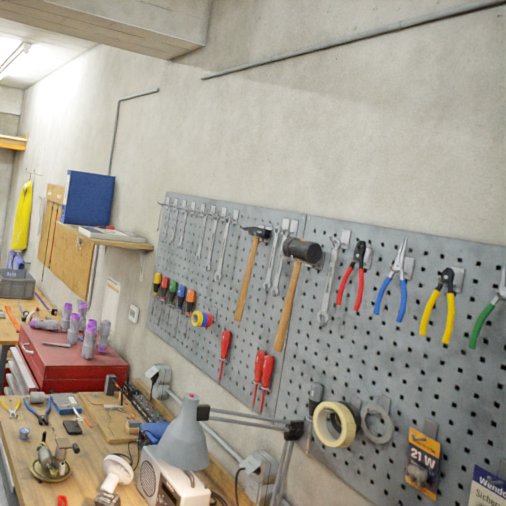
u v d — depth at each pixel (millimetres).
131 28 2097
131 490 1622
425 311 1067
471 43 1104
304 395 1405
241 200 1810
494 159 1030
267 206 1672
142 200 2596
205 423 1845
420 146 1186
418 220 1168
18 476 1608
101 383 2417
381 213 1262
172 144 2363
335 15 1493
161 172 2433
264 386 1524
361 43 1389
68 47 3829
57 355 2452
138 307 2484
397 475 1124
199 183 2093
